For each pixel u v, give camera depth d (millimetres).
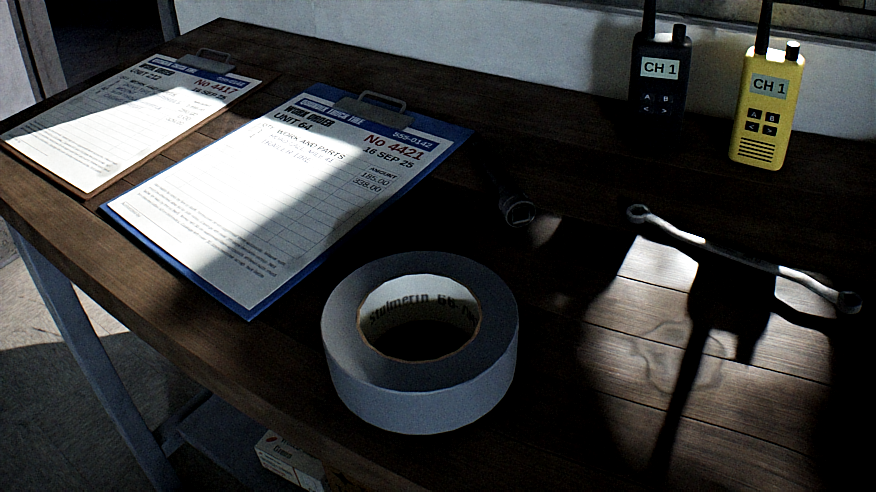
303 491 837
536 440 313
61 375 1265
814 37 572
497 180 545
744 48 605
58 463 1041
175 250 492
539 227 505
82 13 3921
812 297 378
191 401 1033
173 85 796
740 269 422
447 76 786
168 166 624
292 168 607
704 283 416
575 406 333
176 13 1131
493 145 631
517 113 687
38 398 1192
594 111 676
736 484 264
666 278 428
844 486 256
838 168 514
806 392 307
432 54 833
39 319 1440
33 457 1050
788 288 392
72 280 506
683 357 354
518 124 665
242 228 521
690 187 529
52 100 776
